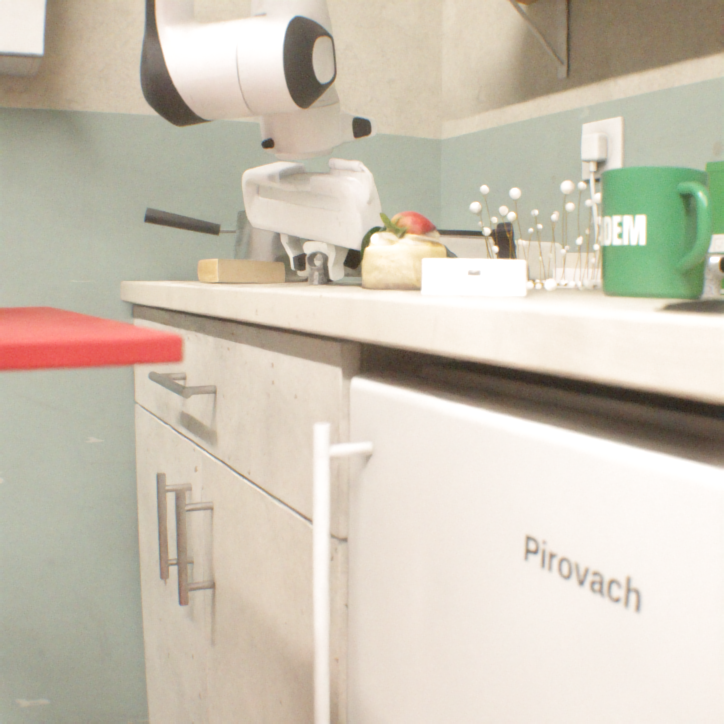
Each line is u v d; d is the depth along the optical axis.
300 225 0.939
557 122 1.283
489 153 1.448
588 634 0.399
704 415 0.420
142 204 1.345
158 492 1.027
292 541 0.745
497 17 1.407
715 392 0.304
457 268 0.556
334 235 0.902
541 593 0.432
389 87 1.526
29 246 1.270
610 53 1.168
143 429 1.292
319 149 0.879
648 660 0.362
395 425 0.569
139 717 1.413
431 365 0.655
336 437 0.654
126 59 1.309
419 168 1.568
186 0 0.779
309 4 0.816
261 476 0.812
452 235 1.044
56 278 1.294
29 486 1.301
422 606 0.544
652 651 0.360
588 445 0.400
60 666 1.343
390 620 0.584
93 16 1.278
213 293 0.865
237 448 0.875
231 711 0.943
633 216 0.585
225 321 0.902
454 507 0.506
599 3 1.181
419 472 0.543
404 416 0.558
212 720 1.021
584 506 0.402
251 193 0.983
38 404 1.297
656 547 0.359
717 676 0.326
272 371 0.775
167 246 1.370
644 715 0.364
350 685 0.647
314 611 0.593
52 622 1.333
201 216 1.391
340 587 0.662
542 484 0.431
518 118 1.371
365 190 0.864
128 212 1.336
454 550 0.508
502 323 0.424
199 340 0.990
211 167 1.391
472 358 0.451
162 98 0.785
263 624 0.826
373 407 0.597
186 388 0.901
